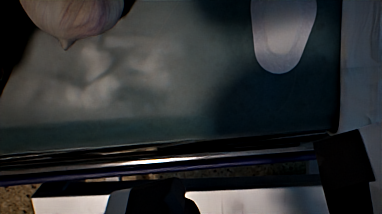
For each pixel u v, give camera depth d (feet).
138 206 0.283
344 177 0.255
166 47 1.184
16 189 3.426
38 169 1.694
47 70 1.156
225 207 1.813
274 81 1.275
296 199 1.857
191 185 1.816
